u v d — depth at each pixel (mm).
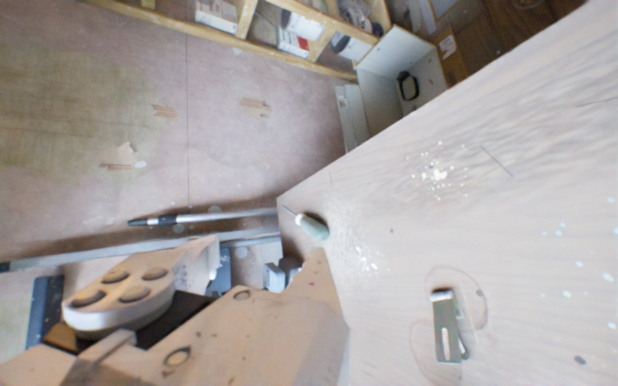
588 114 168
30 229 588
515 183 203
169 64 874
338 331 55
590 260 167
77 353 50
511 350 205
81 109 705
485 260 222
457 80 1012
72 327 52
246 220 860
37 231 593
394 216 313
